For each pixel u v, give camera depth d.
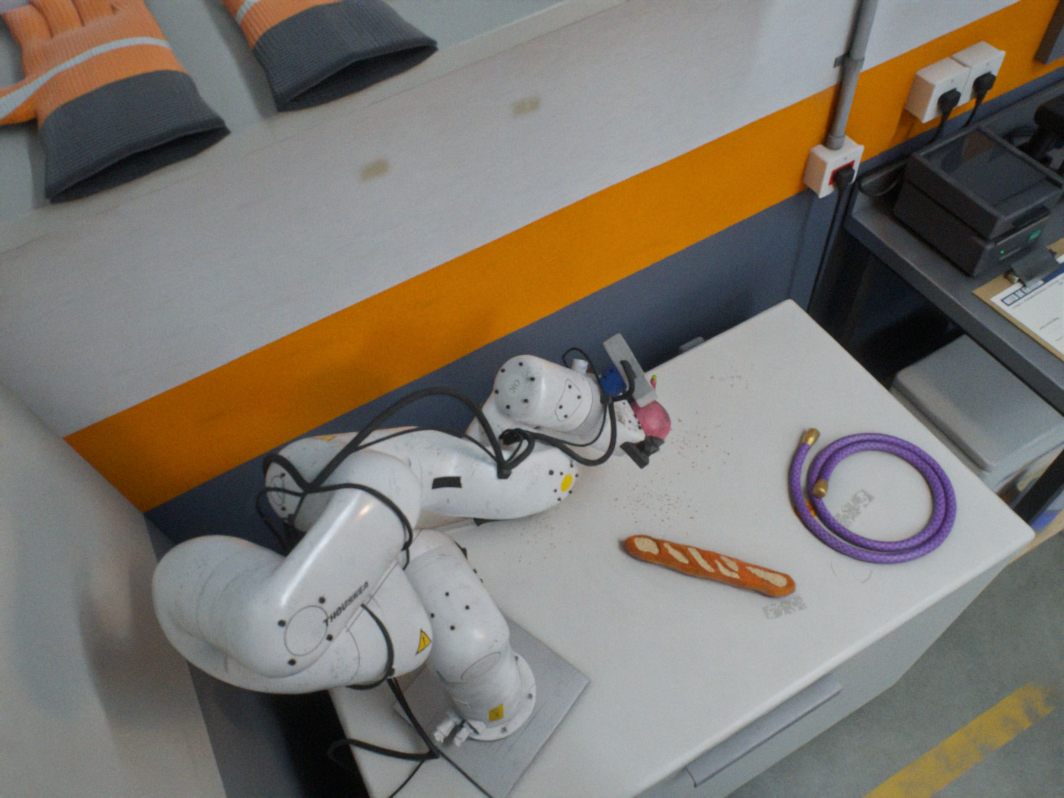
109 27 0.601
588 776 1.052
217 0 0.662
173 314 0.952
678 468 1.297
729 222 1.368
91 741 0.701
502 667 0.939
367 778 1.077
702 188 1.268
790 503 1.244
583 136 1.070
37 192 0.539
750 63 1.127
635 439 1.035
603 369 1.500
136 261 0.880
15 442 0.857
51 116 0.549
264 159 0.869
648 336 1.495
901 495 1.235
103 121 0.535
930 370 1.775
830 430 1.311
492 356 1.308
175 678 0.969
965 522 1.201
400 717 1.117
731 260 1.452
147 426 1.054
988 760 1.779
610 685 1.115
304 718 1.509
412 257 1.073
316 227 0.964
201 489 1.190
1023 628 1.931
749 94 1.170
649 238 1.292
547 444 0.870
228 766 0.996
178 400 1.048
